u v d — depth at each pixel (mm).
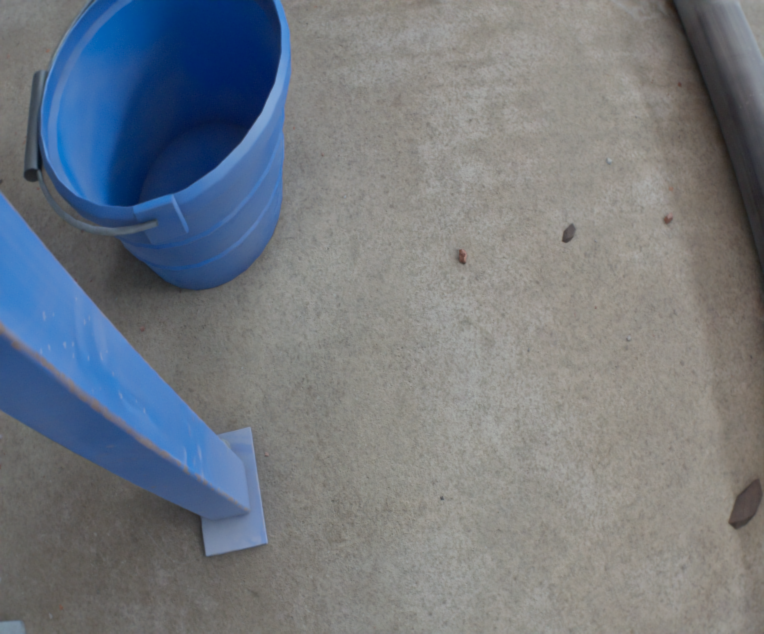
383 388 570
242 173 440
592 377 571
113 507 537
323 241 613
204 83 607
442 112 658
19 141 661
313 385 571
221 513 501
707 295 595
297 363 578
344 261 607
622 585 513
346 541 530
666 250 610
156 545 527
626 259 607
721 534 522
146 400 294
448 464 550
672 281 600
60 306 205
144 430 282
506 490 542
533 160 640
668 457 547
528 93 667
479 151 643
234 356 580
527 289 598
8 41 715
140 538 529
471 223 618
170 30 546
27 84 688
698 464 544
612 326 586
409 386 571
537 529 531
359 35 691
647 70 682
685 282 600
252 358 579
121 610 508
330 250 610
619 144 648
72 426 239
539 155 642
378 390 570
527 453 551
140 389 288
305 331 587
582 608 509
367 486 545
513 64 679
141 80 567
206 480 391
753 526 522
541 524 532
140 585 516
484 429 558
